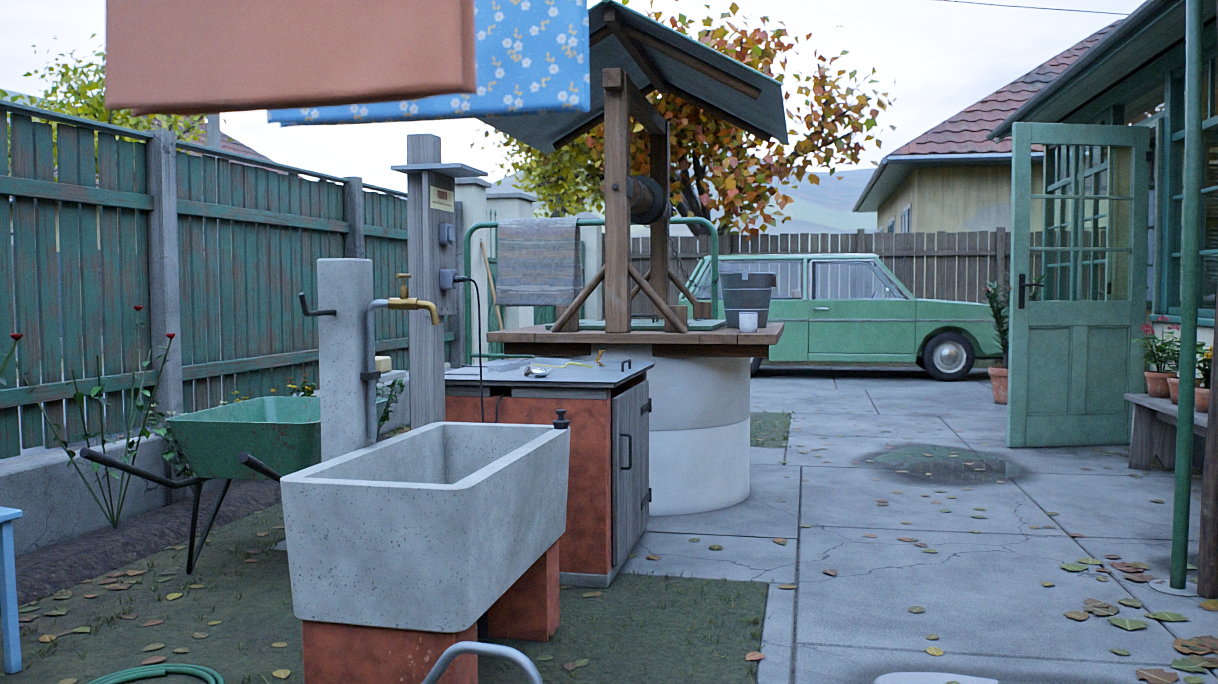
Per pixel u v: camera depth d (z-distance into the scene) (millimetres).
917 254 12514
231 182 4933
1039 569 3345
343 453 2418
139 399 4238
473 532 1989
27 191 3540
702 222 6325
